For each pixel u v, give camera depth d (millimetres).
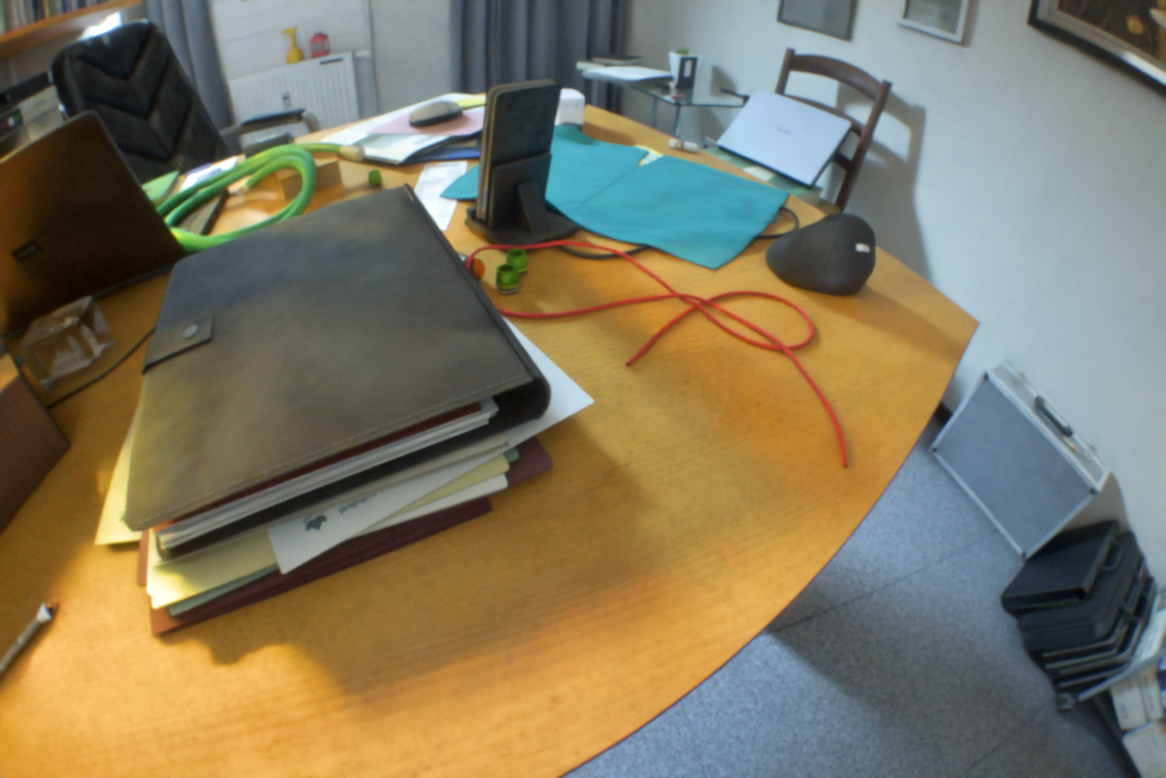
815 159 1302
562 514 291
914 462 1289
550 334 404
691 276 481
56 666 161
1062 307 933
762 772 743
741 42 1641
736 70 1732
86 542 227
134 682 176
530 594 255
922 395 384
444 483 270
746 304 454
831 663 895
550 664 229
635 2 2098
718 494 306
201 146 1126
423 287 322
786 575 268
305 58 1990
